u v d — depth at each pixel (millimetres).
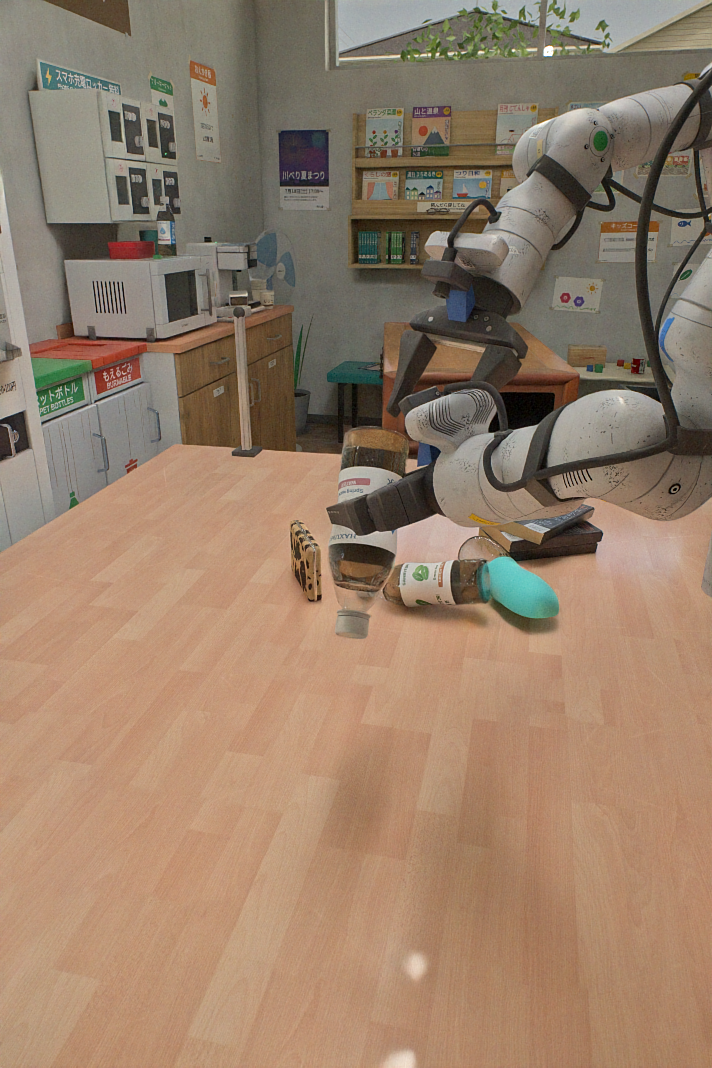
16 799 785
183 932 639
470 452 592
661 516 498
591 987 592
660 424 455
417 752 851
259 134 4423
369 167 4334
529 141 788
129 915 654
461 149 4199
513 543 1286
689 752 850
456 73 4081
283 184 4501
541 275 4345
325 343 4792
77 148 2520
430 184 4283
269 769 826
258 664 1019
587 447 467
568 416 498
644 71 3877
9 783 807
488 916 653
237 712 921
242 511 1543
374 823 752
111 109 2506
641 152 811
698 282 452
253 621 1126
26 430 1544
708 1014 572
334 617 1137
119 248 2700
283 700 943
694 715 913
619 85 3925
